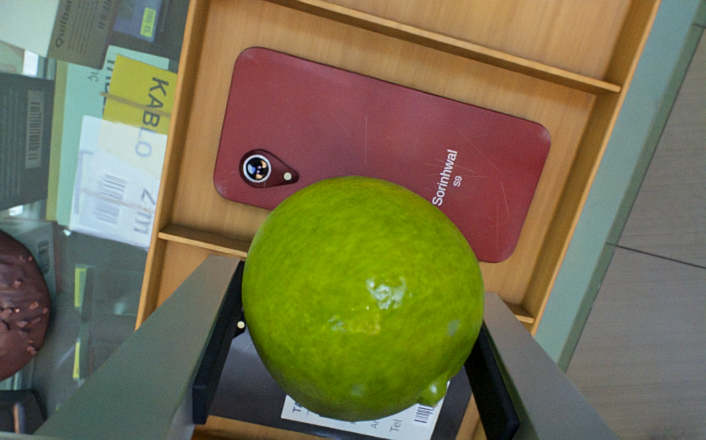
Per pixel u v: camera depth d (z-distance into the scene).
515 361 0.074
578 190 0.217
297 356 0.063
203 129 0.217
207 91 0.214
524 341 0.079
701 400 1.378
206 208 0.226
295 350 0.063
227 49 0.210
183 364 0.062
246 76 0.204
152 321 0.068
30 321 0.223
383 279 0.060
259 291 0.068
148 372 0.059
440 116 0.211
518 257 0.238
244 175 0.213
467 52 0.202
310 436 0.259
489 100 0.219
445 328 0.063
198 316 0.071
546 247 0.233
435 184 0.218
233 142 0.210
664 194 1.223
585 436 0.061
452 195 0.220
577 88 0.216
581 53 0.216
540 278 0.231
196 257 0.232
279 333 0.064
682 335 1.324
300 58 0.203
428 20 0.210
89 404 0.053
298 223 0.068
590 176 0.211
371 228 0.064
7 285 0.216
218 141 0.219
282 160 0.213
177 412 0.055
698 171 1.212
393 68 0.214
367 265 0.061
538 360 0.075
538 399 0.067
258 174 0.213
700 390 1.369
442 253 0.065
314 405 0.068
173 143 0.201
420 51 0.213
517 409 0.067
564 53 0.215
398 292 0.060
